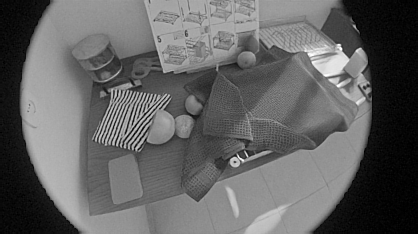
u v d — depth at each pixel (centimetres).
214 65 62.6
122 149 45.4
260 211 93.9
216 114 44.5
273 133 39.1
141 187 39.2
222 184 104.6
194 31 55.4
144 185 39.8
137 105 52.6
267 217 91.6
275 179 104.6
